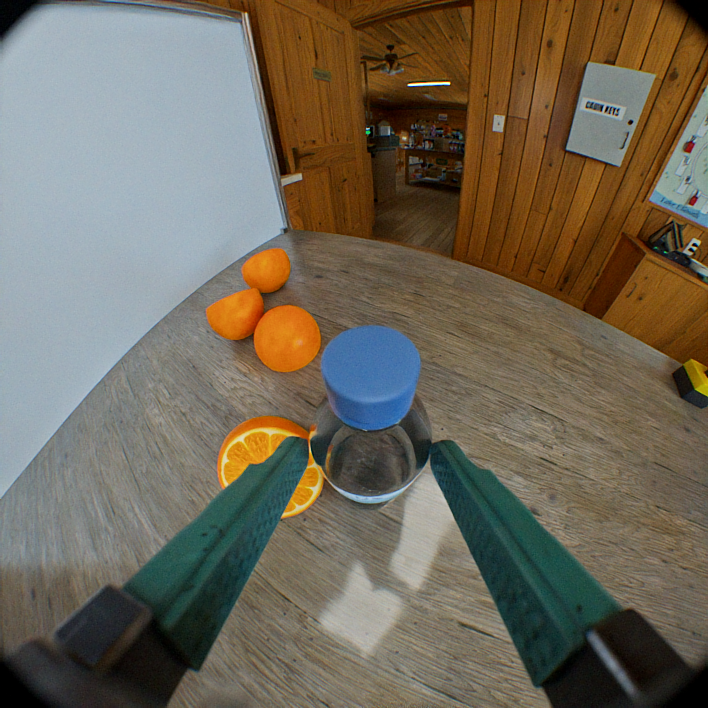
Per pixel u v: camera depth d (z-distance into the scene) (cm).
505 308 37.4
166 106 23.1
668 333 72.8
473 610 11.8
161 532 17.2
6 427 15.9
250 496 5.5
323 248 56.8
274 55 57.0
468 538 5.1
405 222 260.1
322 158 123.4
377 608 13.3
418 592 14.0
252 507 5.1
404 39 180.6
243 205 52.8
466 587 13.5
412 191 384.7
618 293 87.8
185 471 22.8
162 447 24.8
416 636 11.0
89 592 10.0
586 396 24.1
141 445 24.8
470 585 13.5
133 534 16.3
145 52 13.9
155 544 16.0
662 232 57.0
